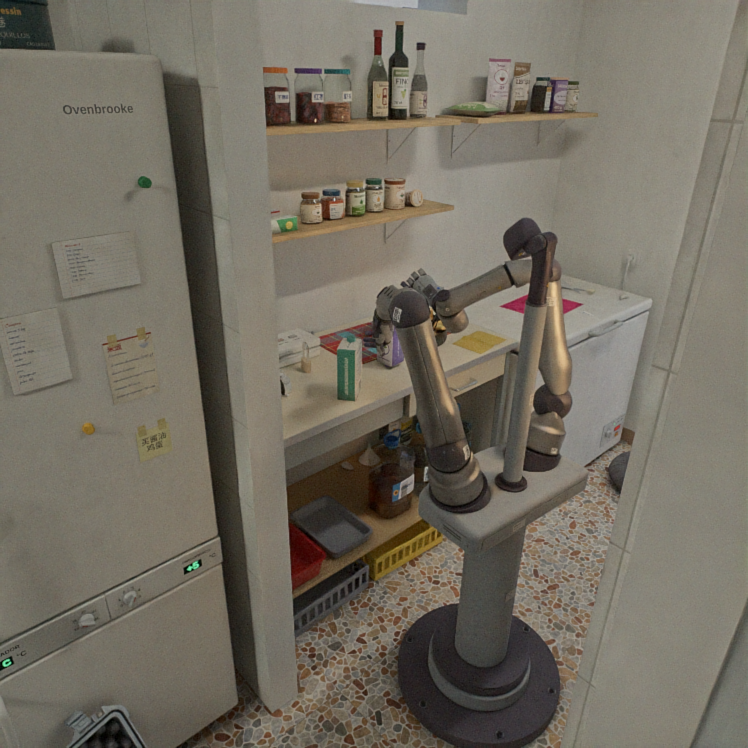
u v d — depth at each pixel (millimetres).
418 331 1401
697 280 614
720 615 557
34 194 1053
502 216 3090
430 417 1460
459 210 2853
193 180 1333
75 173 1085
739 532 522
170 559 1535
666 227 2962
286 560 1748
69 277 1133
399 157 2492
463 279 3049
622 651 656
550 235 1396
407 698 1967
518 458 1645
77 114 1055
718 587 551
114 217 1155
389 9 2220
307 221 2108
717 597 554
